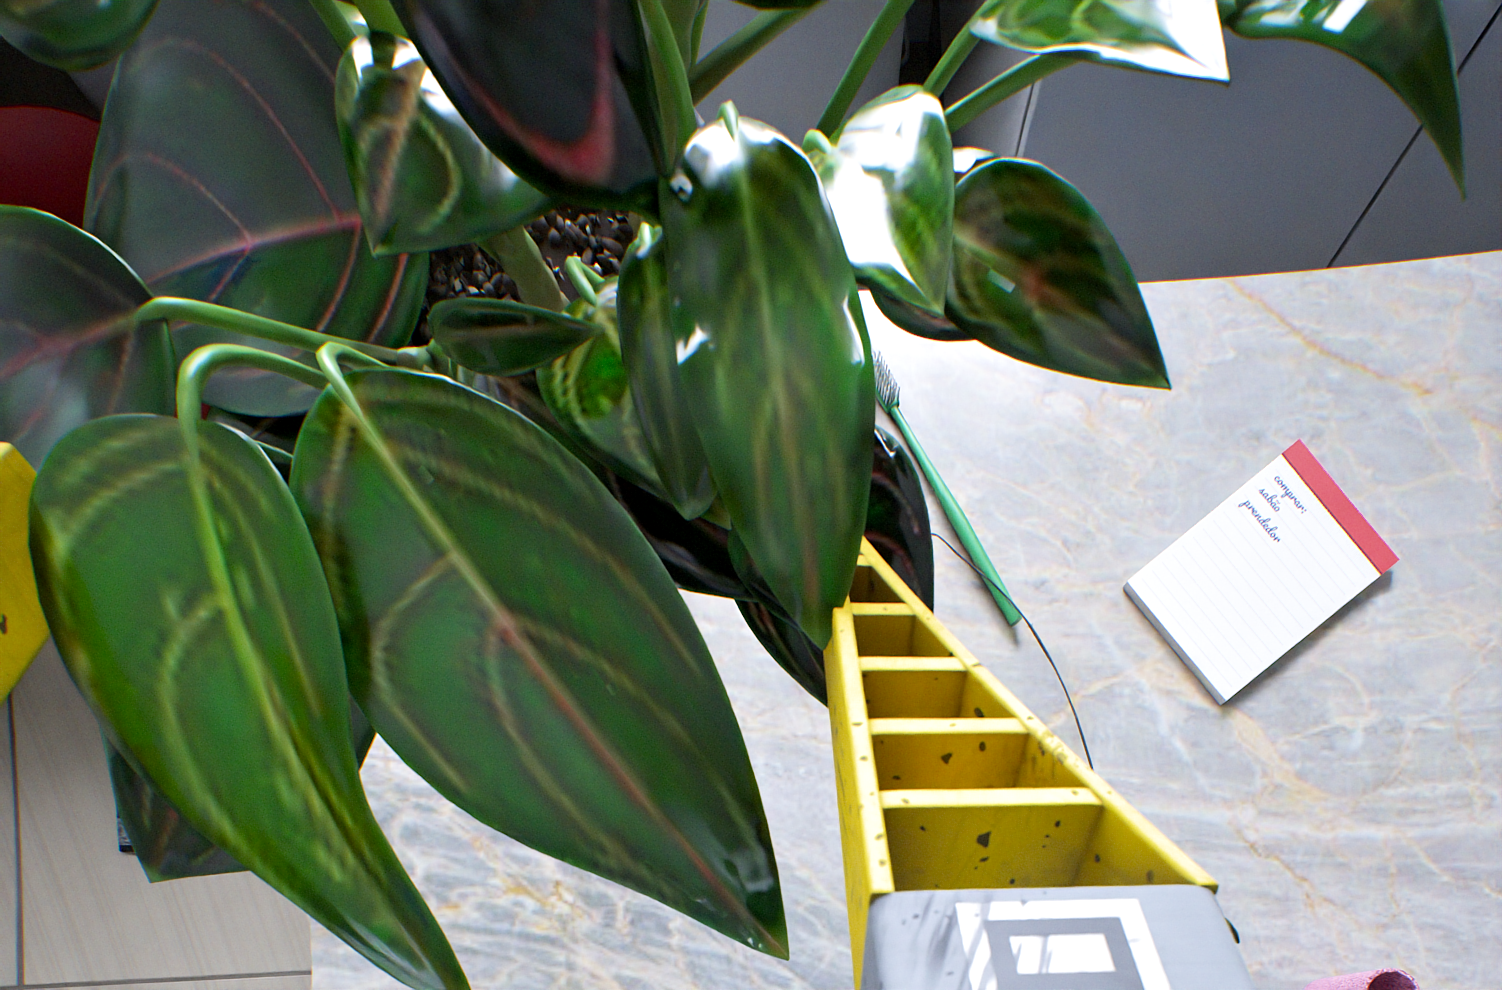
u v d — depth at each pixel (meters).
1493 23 0.943
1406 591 0.618
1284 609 0.602
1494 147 1.052
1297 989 0.590
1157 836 0.097
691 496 0.138
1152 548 0.607
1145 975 0.084
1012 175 0.141
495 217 0.132
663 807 0.144
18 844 1.236
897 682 0.117
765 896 0.146
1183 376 0.618
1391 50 0.118
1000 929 0.086
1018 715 0.110
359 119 0.132
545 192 0.132
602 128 0.127
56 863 1.235
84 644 0.133
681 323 0.117
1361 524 0.609
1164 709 0.599
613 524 0.137
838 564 0.122
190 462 0.135
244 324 0.150
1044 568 0.600
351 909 0.142
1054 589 0.599
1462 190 0.127
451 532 0.142
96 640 0.133
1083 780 0.103
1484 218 1.129
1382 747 0.608
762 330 0.118
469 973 0.549
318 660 0.136
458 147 0.133
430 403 0.140
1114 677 0.598
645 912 0.560
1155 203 1.047
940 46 1.348
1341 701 0.608
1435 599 0.619
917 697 0.119
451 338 0.150
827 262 0.119
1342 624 0.613
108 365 0.144
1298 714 0.605
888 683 0.117
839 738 0.119
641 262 0.134
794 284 0.118
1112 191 1.028
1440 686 0.614
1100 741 0.593
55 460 0.132
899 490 0.153
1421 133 1.023
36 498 0.132
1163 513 0.609
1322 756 0.604
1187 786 0.595
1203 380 0.619
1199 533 0.601
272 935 1.247
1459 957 0.600
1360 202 1.083
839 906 0.570
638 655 0.139
